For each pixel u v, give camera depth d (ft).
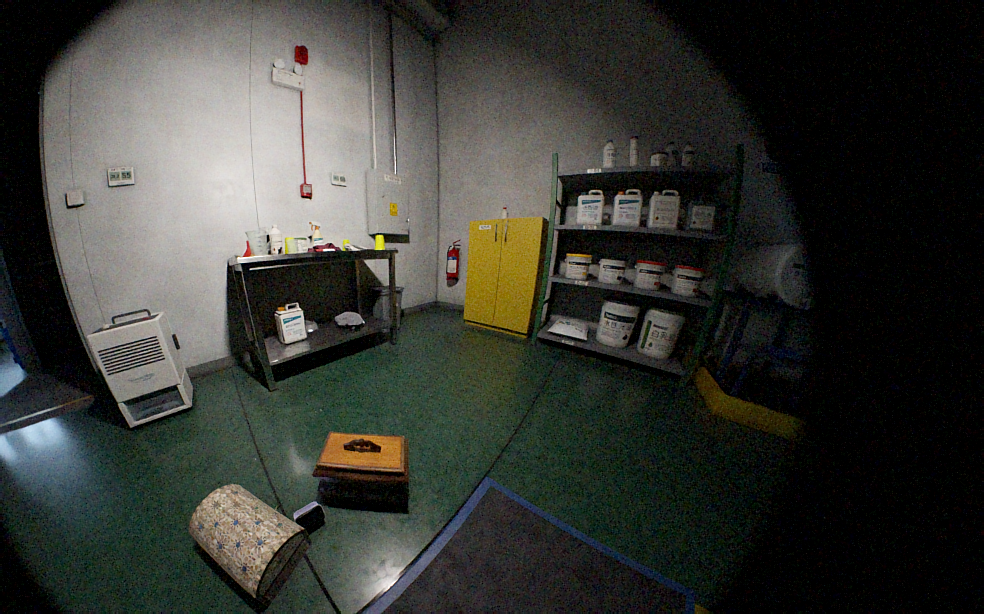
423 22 5.345
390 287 5.831
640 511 1.542
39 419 2.620
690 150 2.204
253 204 4.688
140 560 1.269
